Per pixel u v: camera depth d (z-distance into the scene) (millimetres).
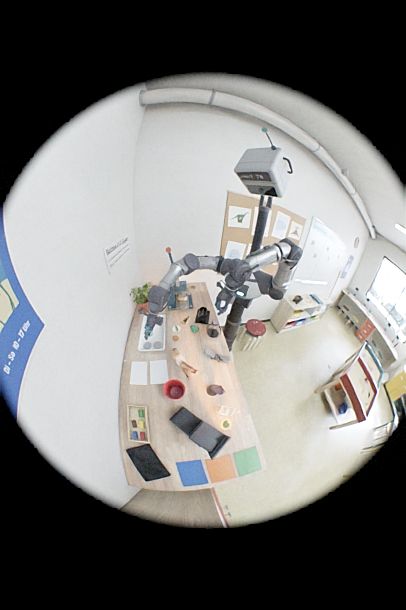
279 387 1293
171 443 326
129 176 535
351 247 1493
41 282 136
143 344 746
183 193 808
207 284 1461
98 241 425
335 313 2690
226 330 936
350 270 2009
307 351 1731
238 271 342
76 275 302
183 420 366
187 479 166
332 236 1257
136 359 657
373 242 1227
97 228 393
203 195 850
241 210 976
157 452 270
